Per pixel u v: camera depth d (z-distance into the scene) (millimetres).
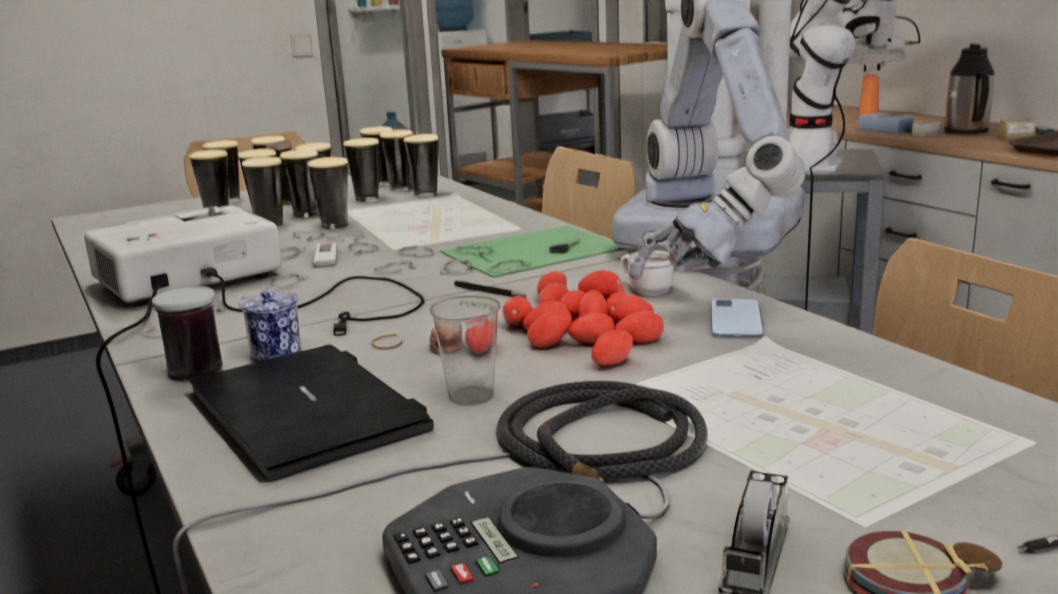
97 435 2983
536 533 913
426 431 1227
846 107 3649
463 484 1035
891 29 3156
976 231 2794
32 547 2400
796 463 1106
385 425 1191
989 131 3025
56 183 3514
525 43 4262
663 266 1665
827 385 1303
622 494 1059
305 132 3905
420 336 1552
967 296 2864
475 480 1042
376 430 1181
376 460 1160
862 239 3072
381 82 6198
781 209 1855
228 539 1010
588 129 6563
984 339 1540
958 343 1580
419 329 1583
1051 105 3002
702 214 1450
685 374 1359
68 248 2188
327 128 3944
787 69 1866
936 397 1255
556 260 1912
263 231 1860
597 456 1102
